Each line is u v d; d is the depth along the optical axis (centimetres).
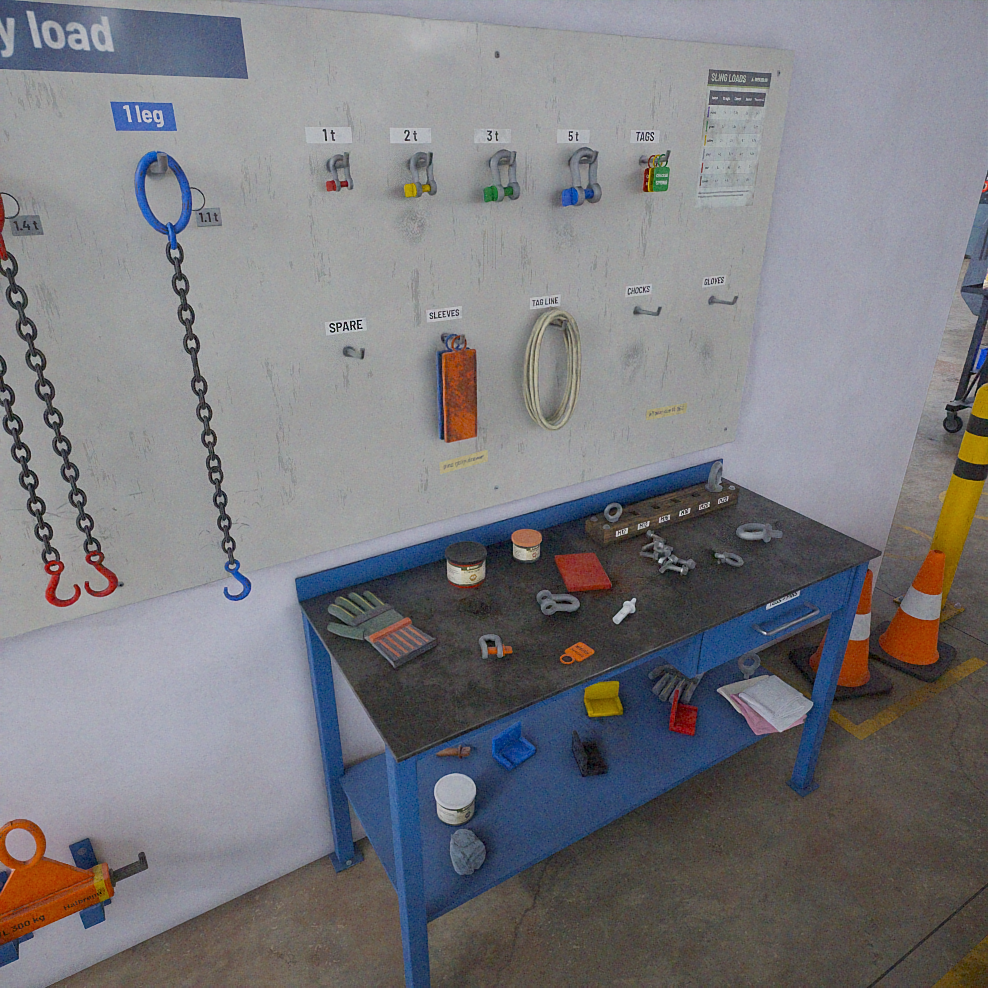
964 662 277.7
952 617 304.2
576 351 168.7
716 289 192.1
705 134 171.1
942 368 642.2
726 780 226.5
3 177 107.9
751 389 221.9
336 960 176.7
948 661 275.0
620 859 201.5
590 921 185.4
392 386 153.8
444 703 135.7
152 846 171.8
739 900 190.5
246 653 165.2
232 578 156.4
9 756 145.9
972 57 216.8
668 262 180.1
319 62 123.7
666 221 175.0
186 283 120.7
